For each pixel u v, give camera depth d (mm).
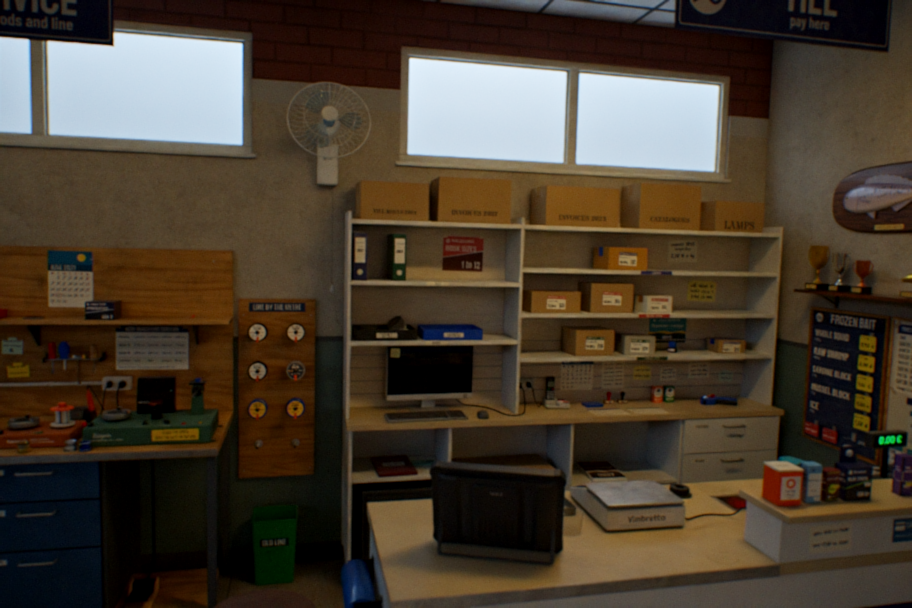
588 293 3830
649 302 3876
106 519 2950
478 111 3882
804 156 3925
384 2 3645
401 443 3858
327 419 3771
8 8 2298
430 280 3675
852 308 3573
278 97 3566
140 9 3382
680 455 3861
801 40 2147
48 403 3426
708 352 4076
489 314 3909
